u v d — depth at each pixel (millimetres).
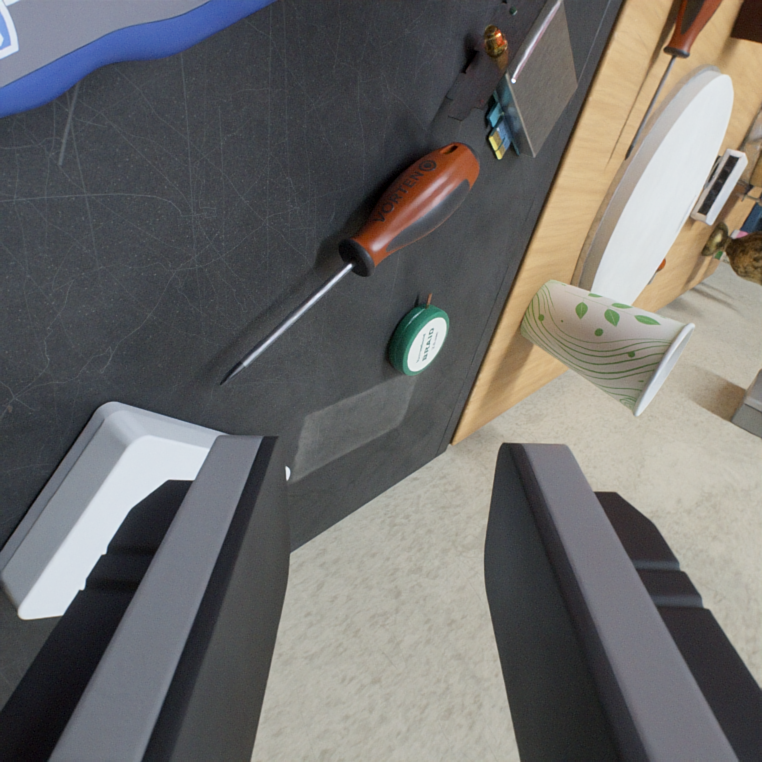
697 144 499
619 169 439
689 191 573
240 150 170
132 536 51
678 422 668
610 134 390
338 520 373
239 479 53
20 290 142
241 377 224
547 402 632
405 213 217
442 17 206
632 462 566
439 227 280
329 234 221
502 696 318
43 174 132
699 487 556
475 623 356
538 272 421
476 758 286
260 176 181
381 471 386
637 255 541
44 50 91
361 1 175
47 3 88
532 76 250
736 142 744
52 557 167
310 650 315
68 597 180
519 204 336
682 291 1084
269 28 156
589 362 415
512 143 293
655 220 524
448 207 225
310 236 213
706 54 460
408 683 312
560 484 53
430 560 393
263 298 211
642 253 553
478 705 310
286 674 300
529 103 261
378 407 332
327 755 271
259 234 193
